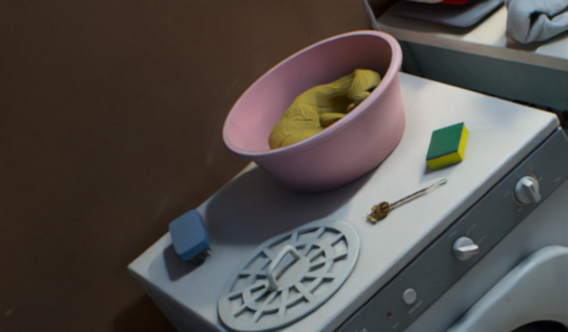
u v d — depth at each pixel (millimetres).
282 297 2006
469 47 2308
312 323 1933
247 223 2237
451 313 2063
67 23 2174
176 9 2286
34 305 2269
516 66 2279
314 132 2239
